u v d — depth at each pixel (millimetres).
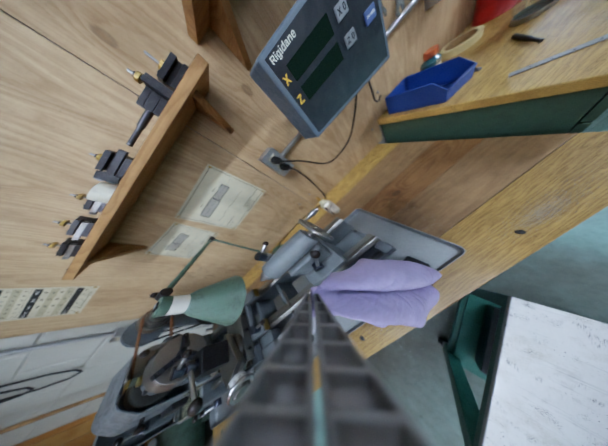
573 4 329
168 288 281
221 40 296
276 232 754
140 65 273
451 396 653
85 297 513
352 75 296
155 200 422
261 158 451
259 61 227
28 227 342
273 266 284
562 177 293
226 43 296
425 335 786
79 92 263
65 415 1014
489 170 372
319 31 234
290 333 64
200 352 309
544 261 662
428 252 371
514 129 389
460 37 482
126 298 596
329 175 665
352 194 631
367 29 260
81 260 336
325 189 713
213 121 369
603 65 254
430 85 405
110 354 807
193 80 241
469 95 386
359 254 318
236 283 333
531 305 274
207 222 540
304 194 671
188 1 207
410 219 436
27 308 452
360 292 150
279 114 424
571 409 216
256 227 668
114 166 297
